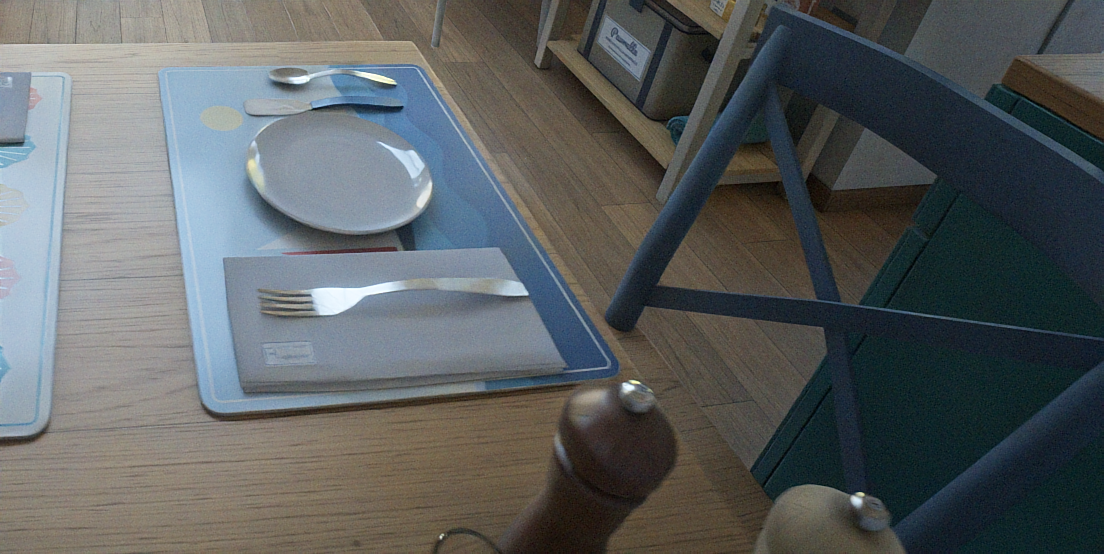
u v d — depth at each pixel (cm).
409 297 55.7
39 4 250.6
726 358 141.6
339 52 88.3
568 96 220.3
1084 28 163.3
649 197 182.5
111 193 65.3
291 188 65.4
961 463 68.3
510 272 58.4
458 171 69.9
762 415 131.0
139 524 41.6
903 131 66.4
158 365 50.8
